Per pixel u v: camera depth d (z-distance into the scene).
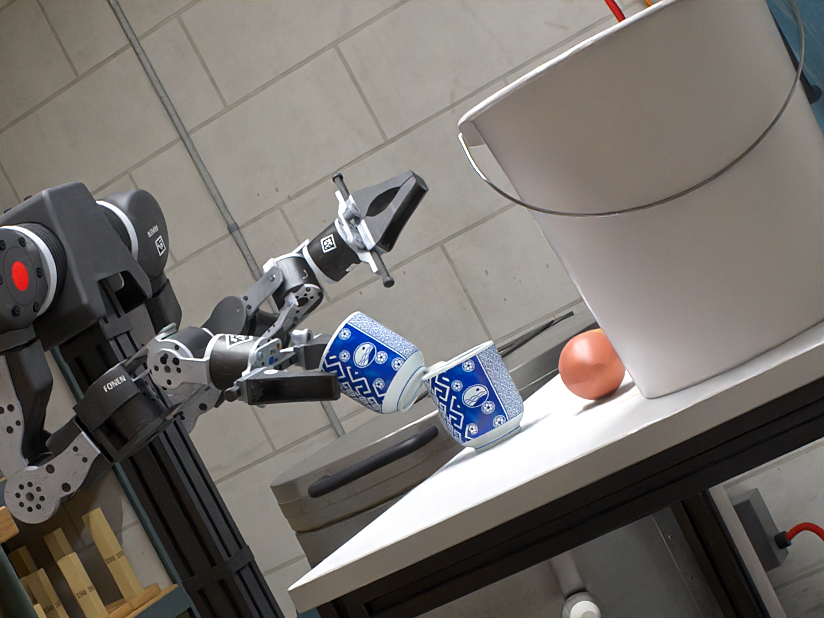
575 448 1.486
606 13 3.221
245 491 3.799
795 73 1.476
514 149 1.491
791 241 1.426
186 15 3.580
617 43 1.406
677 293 1.446
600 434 1.488
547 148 1.461
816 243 1.433
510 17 3.300
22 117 3.801
